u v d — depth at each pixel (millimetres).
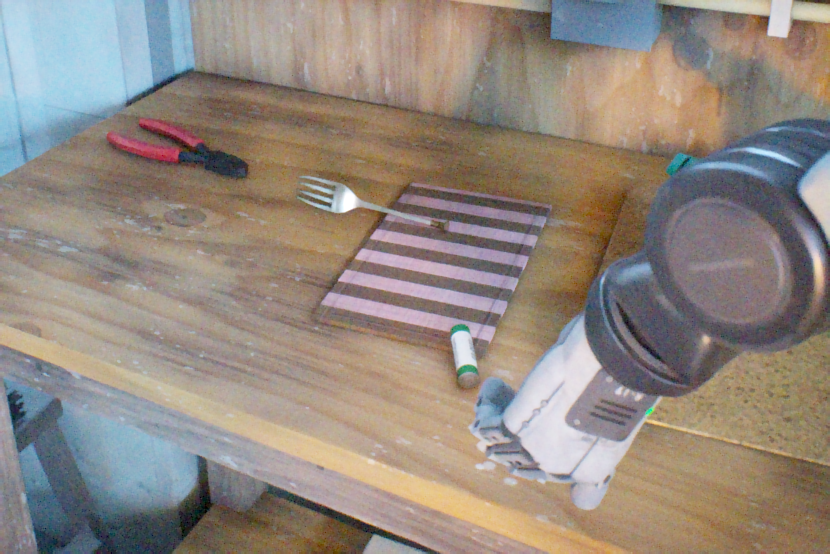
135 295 799
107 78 1227
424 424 650
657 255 411
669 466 608
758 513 572
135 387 714
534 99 1045
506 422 501
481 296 773
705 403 655
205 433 760
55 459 1323
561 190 935
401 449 629
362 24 1117
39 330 760
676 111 974
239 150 1039
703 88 953
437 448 629
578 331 481
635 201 905
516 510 581
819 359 692
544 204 903
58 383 833
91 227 902
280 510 1398
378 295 779
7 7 1277
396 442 635
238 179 979
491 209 898
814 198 358
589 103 1016
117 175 996
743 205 375
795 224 362
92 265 842
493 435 515
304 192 932
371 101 1147
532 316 754
